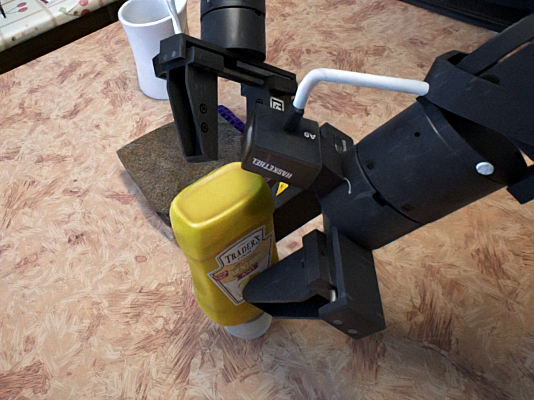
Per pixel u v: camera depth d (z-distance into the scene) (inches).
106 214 21.73
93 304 18.62
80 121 27.27
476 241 17.48
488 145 11.10
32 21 34.94
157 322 17.55
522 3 24.57
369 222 12.28
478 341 15.25
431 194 11.33
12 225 22.52
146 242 20.14
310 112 23.82
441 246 17.56
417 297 16.45
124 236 20.61
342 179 12.51
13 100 30.40
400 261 17.42
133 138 25.18
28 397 16.73
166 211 19.49
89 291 19.06
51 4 36.46
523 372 14.53
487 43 10.13
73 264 20.15
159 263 19.28
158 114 26.22
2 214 23.19
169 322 17.45
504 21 24.32
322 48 27.50
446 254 17.32
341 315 11.49
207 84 16.13
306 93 11.93
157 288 18.51
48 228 21.89
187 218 13.37
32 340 18.15
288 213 15.61
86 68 31.40
